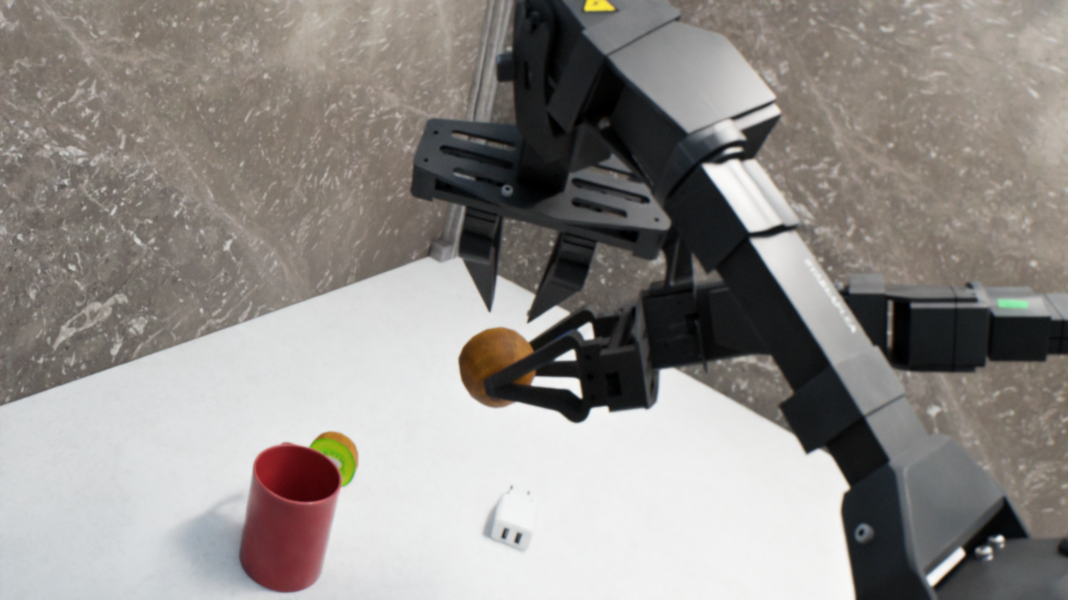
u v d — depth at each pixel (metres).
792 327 0.284
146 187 0.974
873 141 0.843
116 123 0.913
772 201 0.313
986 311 0.361
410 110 1.212
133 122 0.926
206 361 1.081
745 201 0.306
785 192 0.947
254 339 1.134
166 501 0.852
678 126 0.323
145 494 0.860
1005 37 0.693
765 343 0.296
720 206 0.306
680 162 0.321
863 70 0.834
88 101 0.881
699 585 0.763
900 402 0.270
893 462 0.248
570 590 0.760
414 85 1.195
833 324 0.284
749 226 0.297
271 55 1.007
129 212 0.974
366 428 0.975
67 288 0.965
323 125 1.112
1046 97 0.670
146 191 0.977
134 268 1.013
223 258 1.098
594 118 0.373
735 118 0.323
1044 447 0.727
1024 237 0.717
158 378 1.042
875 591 0.234
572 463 0.931
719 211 0.307
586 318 0.572
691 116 0.323
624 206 0.436
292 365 1.084
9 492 0.850
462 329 1.190
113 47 0.872
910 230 0.826
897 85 0.805
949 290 0.395
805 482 0.907
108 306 1.013
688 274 0.497
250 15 0.963
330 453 0.866
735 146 0.315
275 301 1.197
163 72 0.923
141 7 0.872
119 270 1.000
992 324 0.375
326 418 0.988
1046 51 0.660
